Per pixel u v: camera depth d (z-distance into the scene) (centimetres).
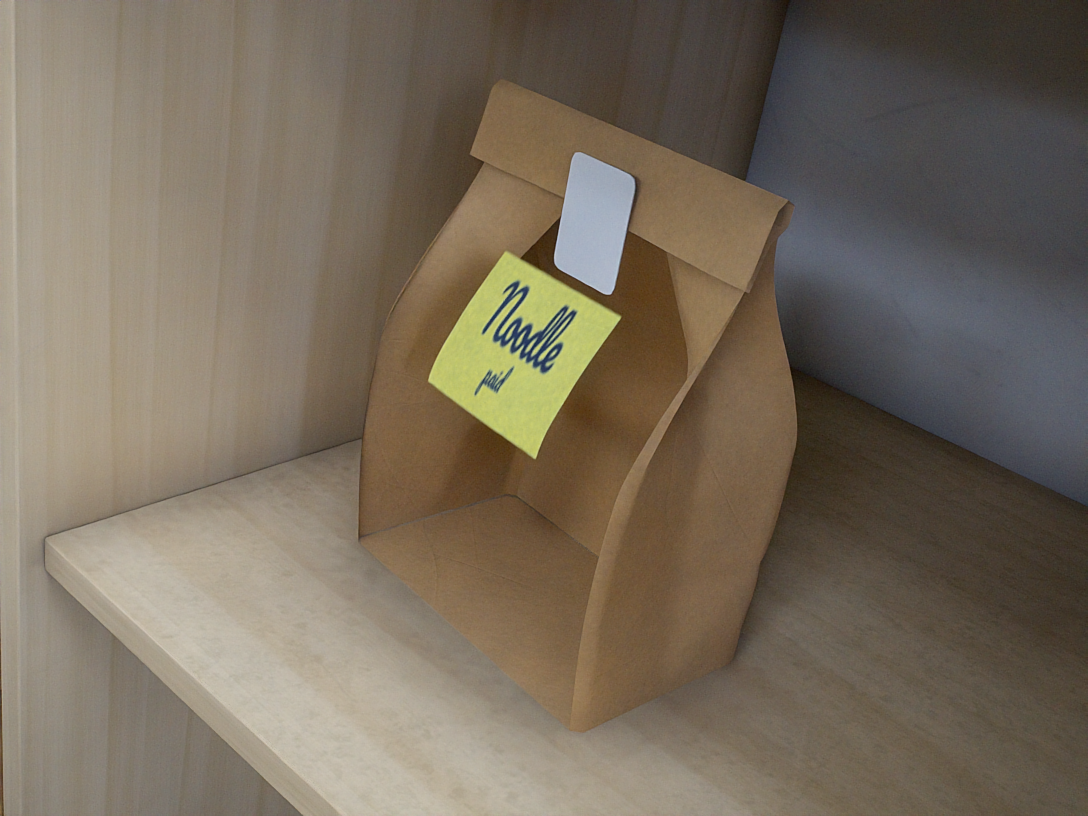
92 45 49.7
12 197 50.0
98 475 58.5
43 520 57.2
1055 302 76.6
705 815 48.5
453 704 51.9
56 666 61.3
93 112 50.9
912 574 67.1
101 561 56.6
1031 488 78.7
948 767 53.4
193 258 57.4
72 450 56.8
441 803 46.8
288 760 47.6
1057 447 78.4
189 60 53.1
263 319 61.9
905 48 79.5
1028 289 77.5
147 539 58.7
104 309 55.0
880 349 85.1
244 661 52.1
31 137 49.4
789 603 62.7
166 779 70.5
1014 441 80.2
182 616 54.1
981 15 75.9
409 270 68.0
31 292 52.1
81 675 62.7
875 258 84.0
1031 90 74.9
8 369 53.5
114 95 51.2
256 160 57.7
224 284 59.3
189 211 56.2
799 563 66.2
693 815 48.4
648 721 52.9
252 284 60.5
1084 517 76.3
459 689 52.8
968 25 76.6
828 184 85.1
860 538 69.6
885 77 80.8
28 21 47.4
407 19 60.8
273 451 66.1
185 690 51.6
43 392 54.5
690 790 49.6
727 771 51.0
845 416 83.8
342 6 57.7
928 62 78.7
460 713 51.4
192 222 56.5
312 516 62.6
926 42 78.5
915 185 81.0
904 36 79.4
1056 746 55.9
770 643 59.3
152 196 54.5
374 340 68.3
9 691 61.0
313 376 66.0
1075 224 74.8
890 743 54.2
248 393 63.2
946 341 81.9
